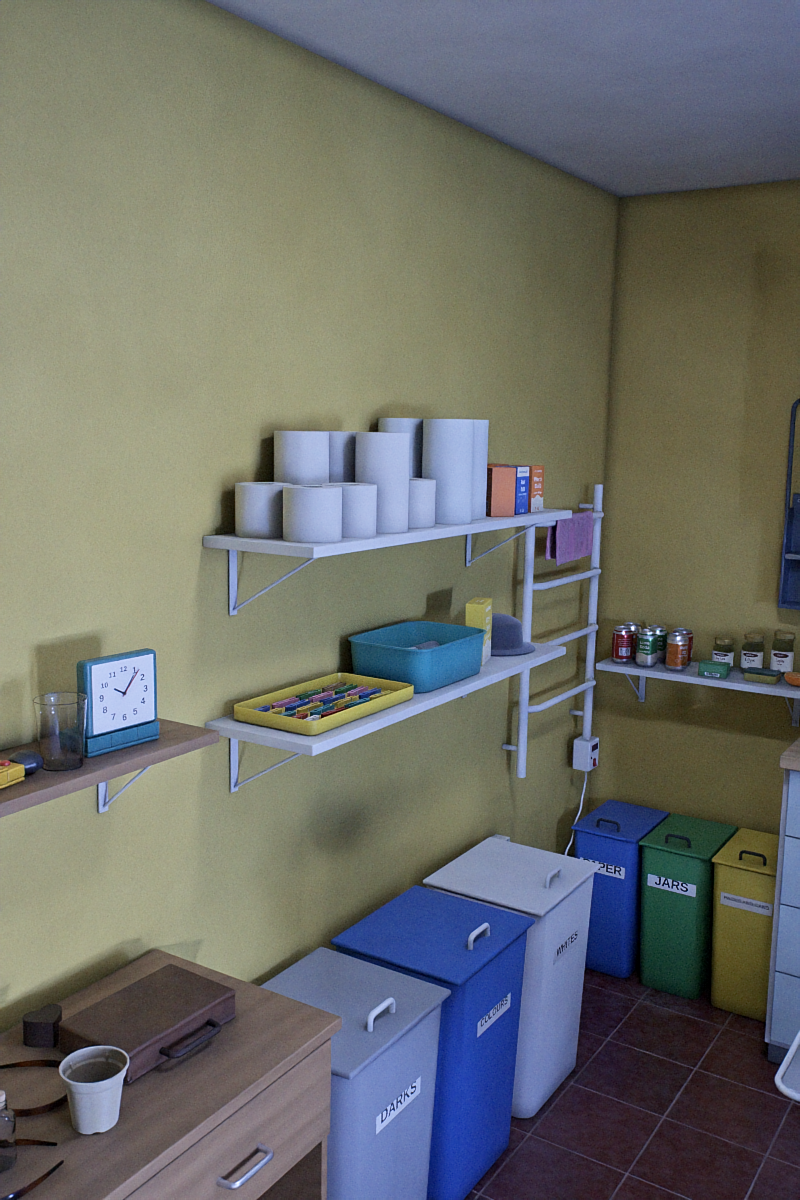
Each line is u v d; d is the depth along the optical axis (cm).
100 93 176.5
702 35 206.3
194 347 199.7
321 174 225.3
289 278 220.1
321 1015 184.2
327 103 224.6
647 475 360.6
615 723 378.1
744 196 333.4
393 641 261.3
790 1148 272.6
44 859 183.0
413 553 270.7
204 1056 172.0
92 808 190.6
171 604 201.6
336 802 253.7
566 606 352.8
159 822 205.0
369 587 255.9
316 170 223.8
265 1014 184.2
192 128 193.9
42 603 177.0
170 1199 152.8
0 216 163.4
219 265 203.0
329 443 221.3
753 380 338.8
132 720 175.6
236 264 206.8
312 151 222.1
